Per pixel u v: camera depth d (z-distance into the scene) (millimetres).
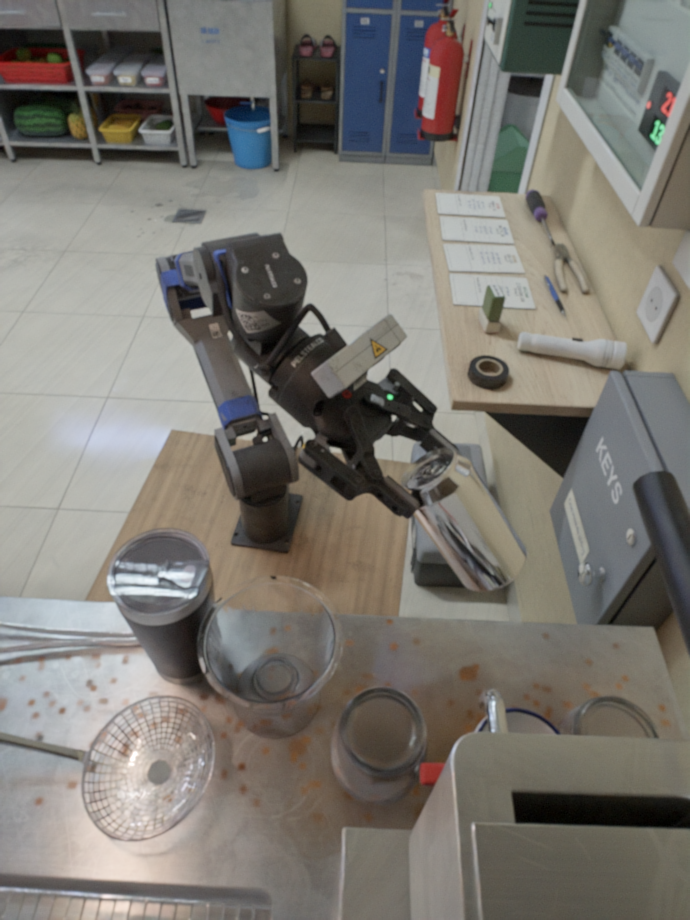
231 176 3514
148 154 3703
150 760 579
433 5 3098
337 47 3567
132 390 2220
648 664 659
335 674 642
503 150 2981
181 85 3238
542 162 1513
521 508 1567
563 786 265
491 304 1012
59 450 2006
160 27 3098
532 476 1489
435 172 3523
